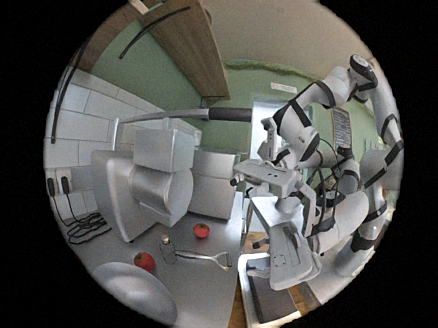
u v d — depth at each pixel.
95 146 0.238
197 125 1.298
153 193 0.190
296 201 0.561
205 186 0.445
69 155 0.101
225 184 0.431
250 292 0.351
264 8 0.333
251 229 1.515
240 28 0.744
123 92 0.325
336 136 1.126
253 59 1.339
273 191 0.217
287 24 0.469
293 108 0.287
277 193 0.207
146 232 0.260
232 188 0.426
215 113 0.218
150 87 0.496
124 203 0.188
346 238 0.160
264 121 0.278
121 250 0.130
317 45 0.556
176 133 0.202
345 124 1.067
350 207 0.100
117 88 0.281
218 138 1.457
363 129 0.929
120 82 0.287
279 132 0.326
